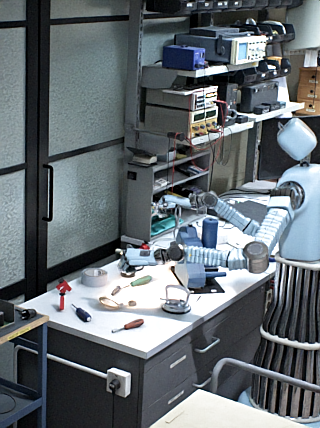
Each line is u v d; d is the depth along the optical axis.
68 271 4.055
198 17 4.713
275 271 3.551
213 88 4.183
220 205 3.728
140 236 4.235
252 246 3.119
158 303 3.482
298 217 3.393
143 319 3.261
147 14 4.196
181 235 3.692
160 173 4.407
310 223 3.381
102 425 3.251
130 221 4.248
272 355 3.574
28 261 3.782
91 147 4.017
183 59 4.003
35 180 3.714
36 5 3.501
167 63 4.054
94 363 3.204
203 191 4.641
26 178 3.666
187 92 4.008
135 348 3.077
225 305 3.538
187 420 2.354
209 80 4.504
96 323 3.266
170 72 4.039
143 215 4.198
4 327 2.973
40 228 3.809
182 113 4.071
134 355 3.092
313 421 3.579
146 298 3.527
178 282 3.717
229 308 3.605
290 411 3.586
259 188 5.307
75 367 3.229
